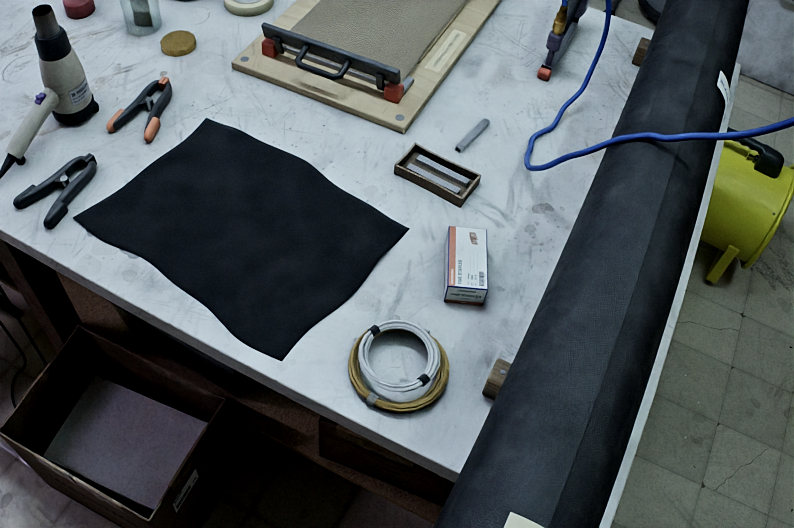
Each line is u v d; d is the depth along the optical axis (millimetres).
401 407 967
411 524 1699
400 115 1311
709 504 1732
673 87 1038
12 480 1720
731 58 1140
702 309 2097
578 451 695
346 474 1571
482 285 1059
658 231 870
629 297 804
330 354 1034
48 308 1565
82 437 1567
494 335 1061
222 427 1549
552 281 879
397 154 1278
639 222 871
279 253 1138
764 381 1951
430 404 991
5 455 1759
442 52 1431
